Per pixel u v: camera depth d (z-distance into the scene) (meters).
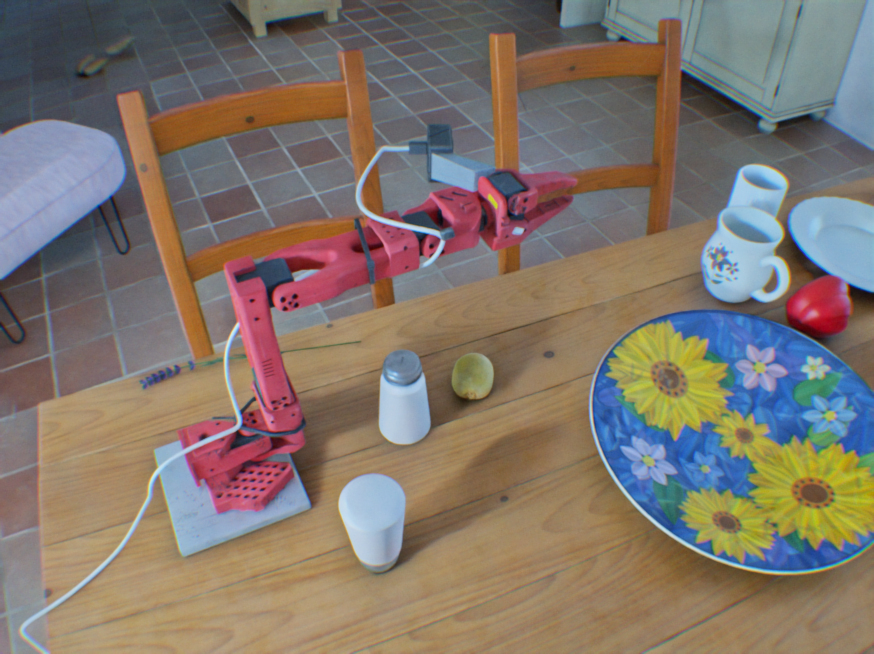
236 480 0.687
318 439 0.754
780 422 0.749
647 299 0.920
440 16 3.794
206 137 1.083
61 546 0.650
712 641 0.585
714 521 0.644
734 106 3.036
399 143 2.729
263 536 0.668
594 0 3.657
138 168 1.033
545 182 0.628
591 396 0.739
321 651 0.585
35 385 1.808
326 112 1.125
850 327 0.881
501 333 0.874
